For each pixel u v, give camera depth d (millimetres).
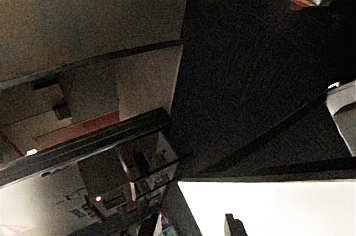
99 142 1968
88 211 2682
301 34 777
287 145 1042
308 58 788
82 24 981
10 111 3175
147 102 2853
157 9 1162
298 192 132
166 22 1274
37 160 1709
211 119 1622
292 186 136
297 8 353
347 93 531
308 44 766
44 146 4319
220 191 235
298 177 137
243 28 1042
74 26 964
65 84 3496
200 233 2820
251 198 185
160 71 2147
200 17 1309
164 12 1205
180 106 2018
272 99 1041
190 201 339
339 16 627
